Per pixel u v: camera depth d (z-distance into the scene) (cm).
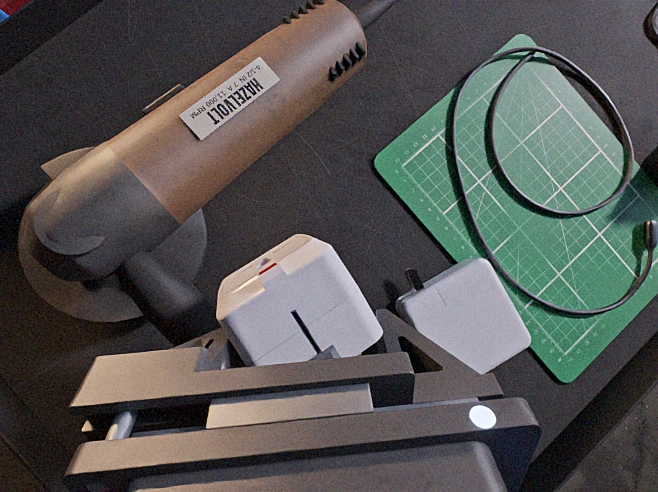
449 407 9.0
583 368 31.4
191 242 27.0
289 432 8.7
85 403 9.7
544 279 31.5
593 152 32.6
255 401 9.7
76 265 20.4
